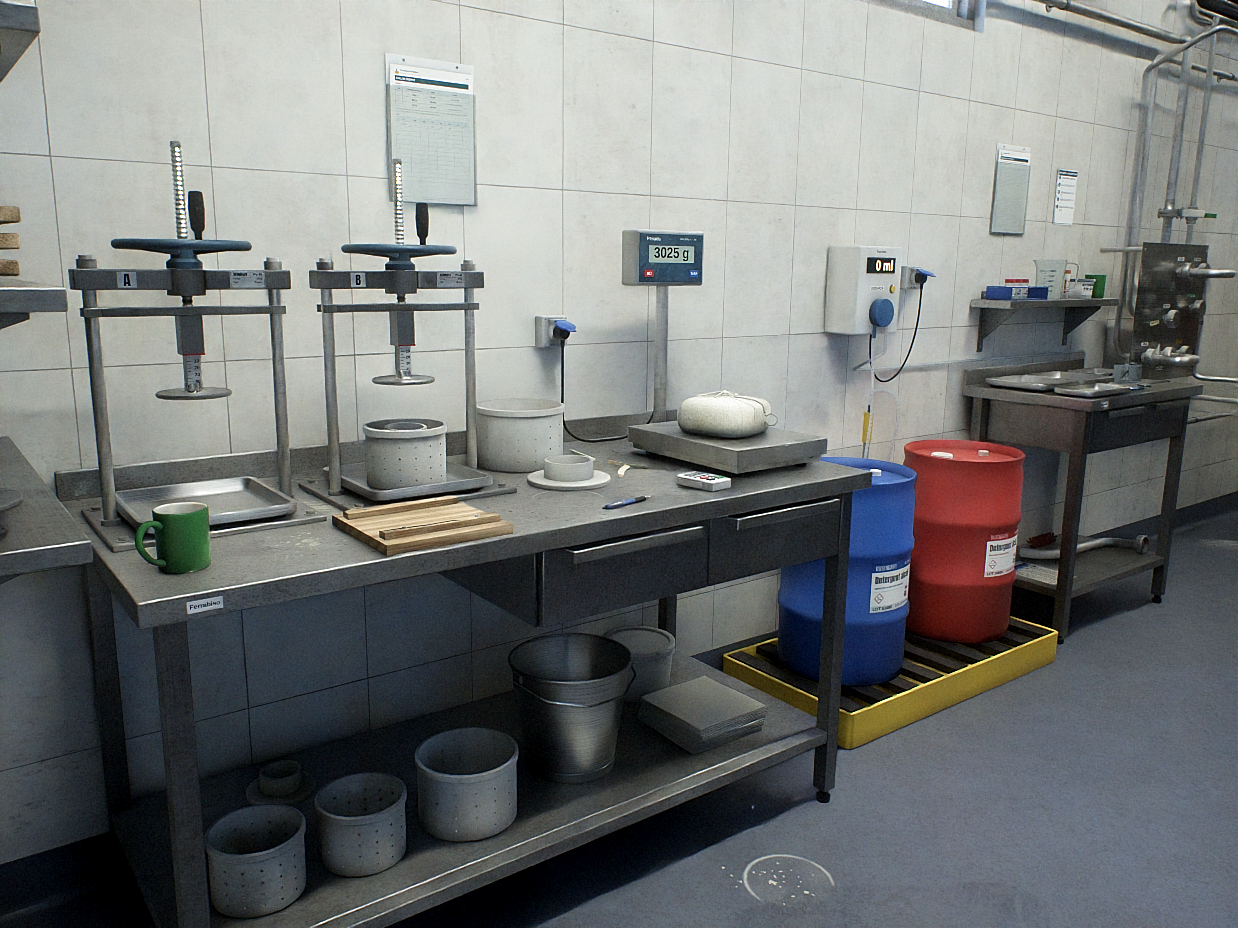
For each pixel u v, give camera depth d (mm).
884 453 3515
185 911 1510
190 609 1408
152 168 1943
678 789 2151
